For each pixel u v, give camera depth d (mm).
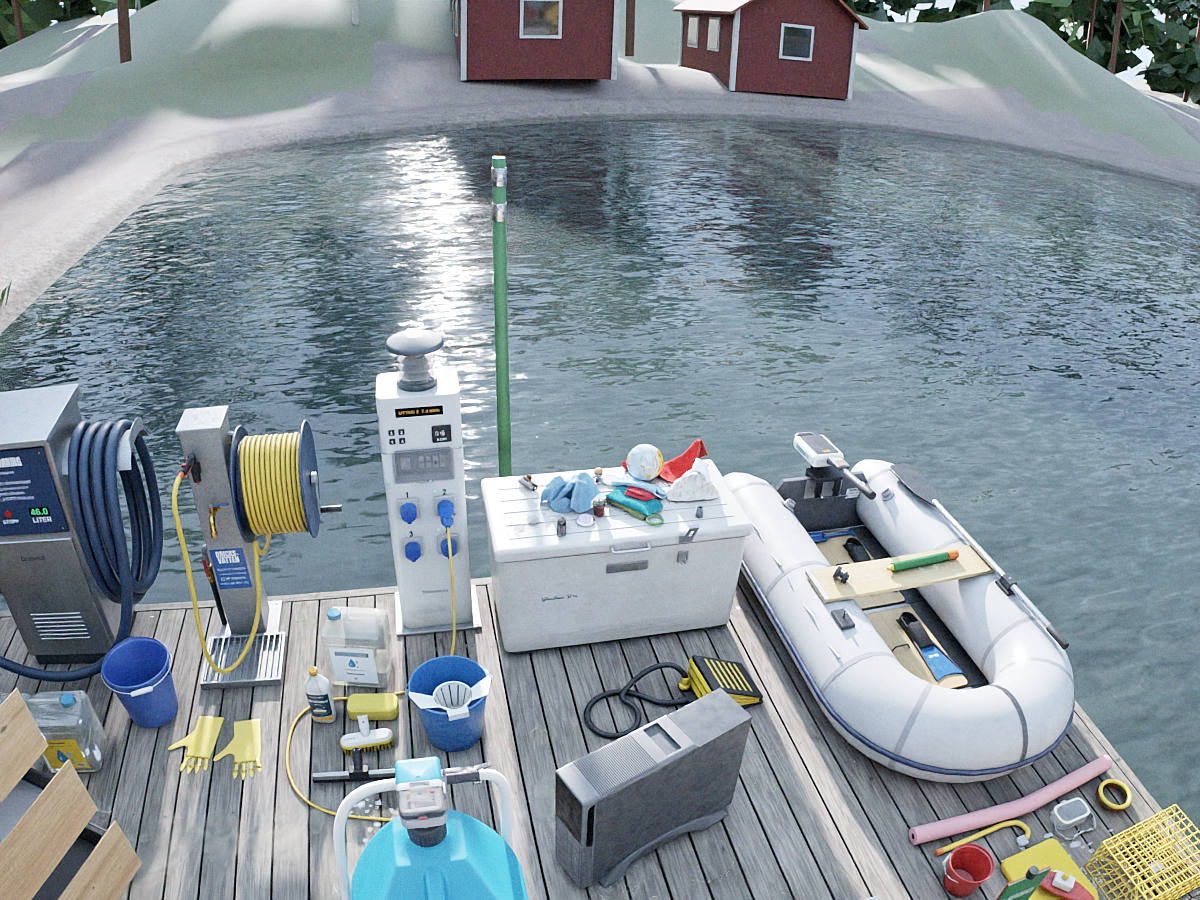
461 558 3241
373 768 2725
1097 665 3818
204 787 2558
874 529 3899
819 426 6062
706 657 3121
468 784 2695
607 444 5712
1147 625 4077
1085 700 3603
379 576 4363
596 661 3263
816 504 3997
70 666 2984
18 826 1725
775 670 3238
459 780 1813
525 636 3210
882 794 2677
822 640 2977
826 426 6066
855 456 5688
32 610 2795
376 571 4399
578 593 3153
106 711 2796
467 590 3330
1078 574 4512
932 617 3514
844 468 3727
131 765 2586
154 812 2425
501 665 3237
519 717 2983
